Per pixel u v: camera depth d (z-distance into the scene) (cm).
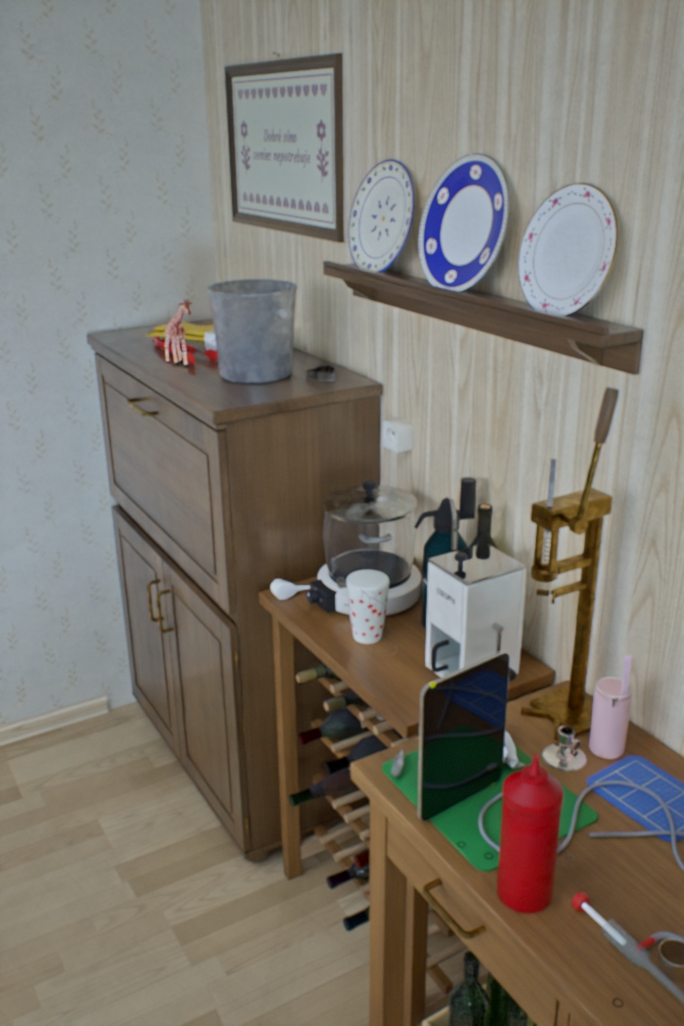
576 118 152.9
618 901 131.4
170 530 247.0
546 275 161.6
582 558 159.4
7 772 293.5
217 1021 211.4
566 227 158.1
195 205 281.5
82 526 297.1
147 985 220.5
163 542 254.2
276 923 237.3
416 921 191.3
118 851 261.3
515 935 126.4
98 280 274.3
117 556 299.8
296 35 222.3
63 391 279.8
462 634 173.4
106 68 256.3
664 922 127.9
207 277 290.9
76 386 281.3
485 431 190.9
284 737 232.9
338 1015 212.6
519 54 161.0
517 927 127.5
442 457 206.0
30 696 307.4
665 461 151.7
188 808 277.4
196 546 231.5
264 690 233.8
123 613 308.3
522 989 133.5
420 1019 203.6
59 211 262.5
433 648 178.2
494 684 146.2
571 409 168.0
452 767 146.2
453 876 137.6
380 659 191.0
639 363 151.5
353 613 194.4
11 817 274.4
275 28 230.1
